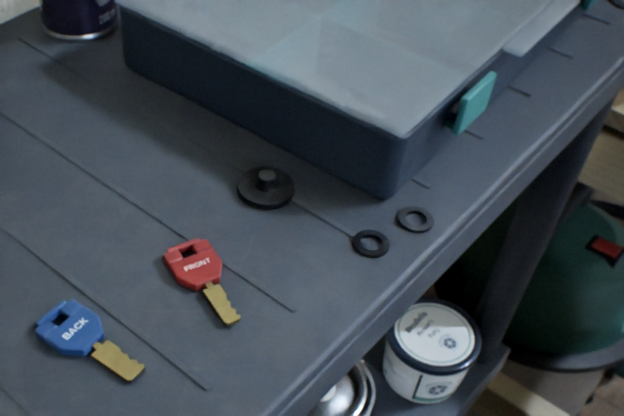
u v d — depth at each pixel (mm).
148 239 374
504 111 447
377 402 805
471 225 404
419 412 797
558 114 446
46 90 458
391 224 382
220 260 358
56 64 476
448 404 804
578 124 481
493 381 1050
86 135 429
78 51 487
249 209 389
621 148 717
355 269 361
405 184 403
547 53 490
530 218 680
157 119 438
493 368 836
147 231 377
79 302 346
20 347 329
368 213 388
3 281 354
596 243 1062
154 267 361
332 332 336
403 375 779
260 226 380
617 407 1424
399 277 358
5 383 315
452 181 405
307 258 366
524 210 682
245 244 372
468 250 1135
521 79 470
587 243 1067
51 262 362
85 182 402
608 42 499
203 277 350
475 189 401
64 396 312
